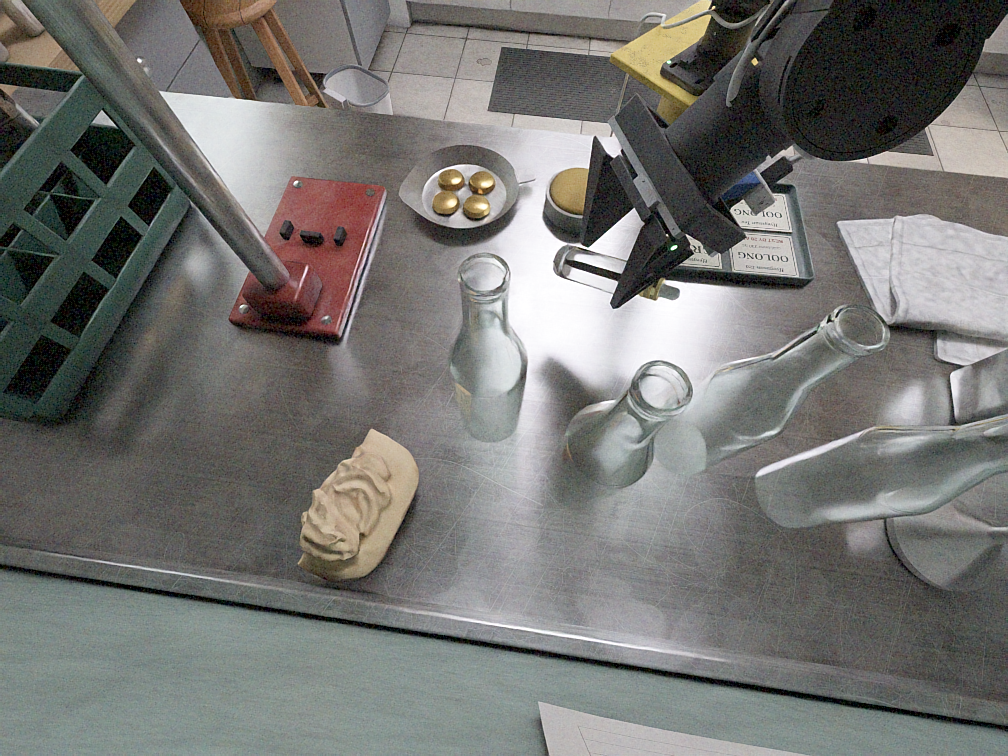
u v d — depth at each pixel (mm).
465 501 393
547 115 1878
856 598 364
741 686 300
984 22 148
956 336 457
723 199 308
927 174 553
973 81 1987
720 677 291
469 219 518
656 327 464
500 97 1921
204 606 295
